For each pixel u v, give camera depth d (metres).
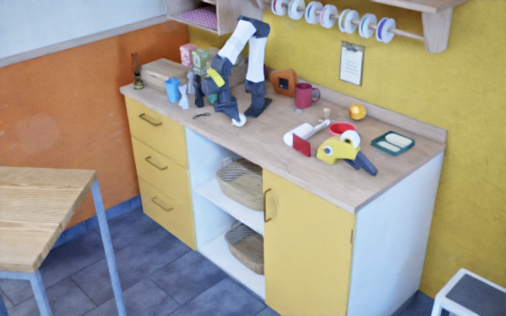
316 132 2.293
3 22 2.453
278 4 2.411
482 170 2.114
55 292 2.779
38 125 2.755
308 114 2.442
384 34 2.064
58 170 1.926
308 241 2.112
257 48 2.334
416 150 2.139
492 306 2.053
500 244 2.180
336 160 2.062
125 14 2.871
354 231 1.908
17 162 2.748
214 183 2.725
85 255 3.020
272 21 2.656
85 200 3.128
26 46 2.566
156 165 2.761
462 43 1.977
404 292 2.480
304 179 1.983
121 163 3.212
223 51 2.234
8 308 2.693
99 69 2.882
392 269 2.277
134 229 3.209
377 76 2.315
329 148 2.035
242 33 2.236
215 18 2.690
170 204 2.886
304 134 2.206
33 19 2.543
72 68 2.771
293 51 2.627
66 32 2.679
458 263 2.374
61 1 2.605
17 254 1.539
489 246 2.222
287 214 2.147
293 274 2.276
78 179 1.871
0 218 1.689
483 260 2.271
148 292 2.759
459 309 2.050
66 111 2.836
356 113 2.338
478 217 2.209
